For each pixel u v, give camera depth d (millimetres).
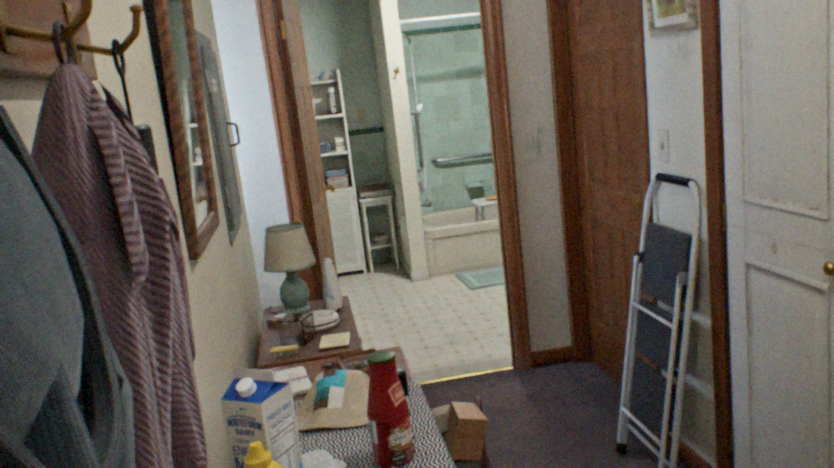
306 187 3706
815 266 1975
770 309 2202
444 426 2564
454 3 6398
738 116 2210
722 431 2538
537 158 3756
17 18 625
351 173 6201
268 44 3427
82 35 819
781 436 2240
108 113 585
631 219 3199
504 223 3787
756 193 2200
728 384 2484
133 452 368
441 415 2555
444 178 6647
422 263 5931
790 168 2020
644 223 2814
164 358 616
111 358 306
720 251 2393
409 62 6414
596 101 3397
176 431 702
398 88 5653
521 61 3654
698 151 2461
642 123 2792
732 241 2346
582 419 3320
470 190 6708
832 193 1871
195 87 1691
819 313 1993
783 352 2170
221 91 2345
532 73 3674
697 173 2487
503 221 3798
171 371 627
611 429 3202
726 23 2214
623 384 2906
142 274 558
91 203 555
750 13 2096
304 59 4412
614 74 3184
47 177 550
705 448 2708
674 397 2605
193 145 1559
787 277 2105
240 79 3446
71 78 583
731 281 2385
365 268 6366
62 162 553
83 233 548
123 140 592
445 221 6642
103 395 293
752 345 2335
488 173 6708
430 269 5996
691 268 2482
